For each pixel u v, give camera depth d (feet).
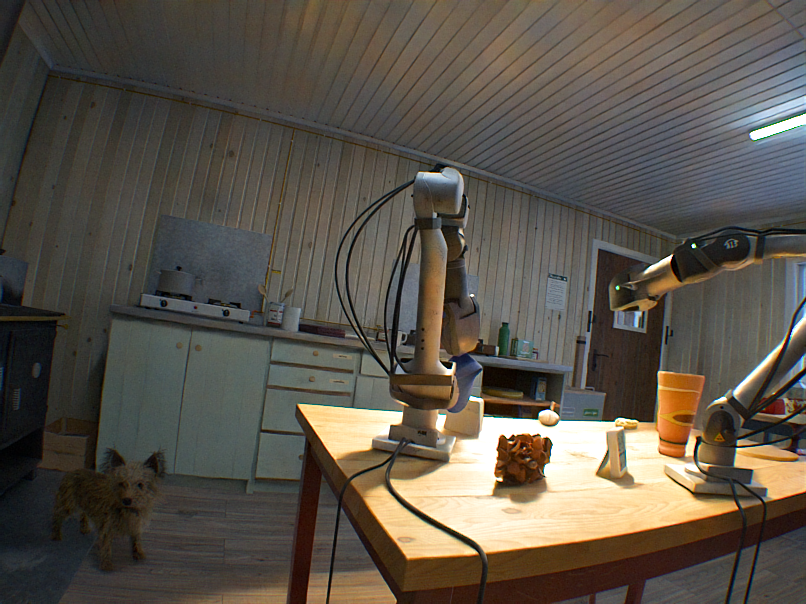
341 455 2.281
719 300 12.154
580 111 7.837
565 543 1.449
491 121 8.796
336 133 10.031
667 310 13.644
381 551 1.425
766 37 4.856
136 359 6.696
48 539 4.281
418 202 2.300
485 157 10.579
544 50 6.317
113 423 6.502
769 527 2.185
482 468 2.372
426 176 2.291
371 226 10.223
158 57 7.617
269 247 9.373
